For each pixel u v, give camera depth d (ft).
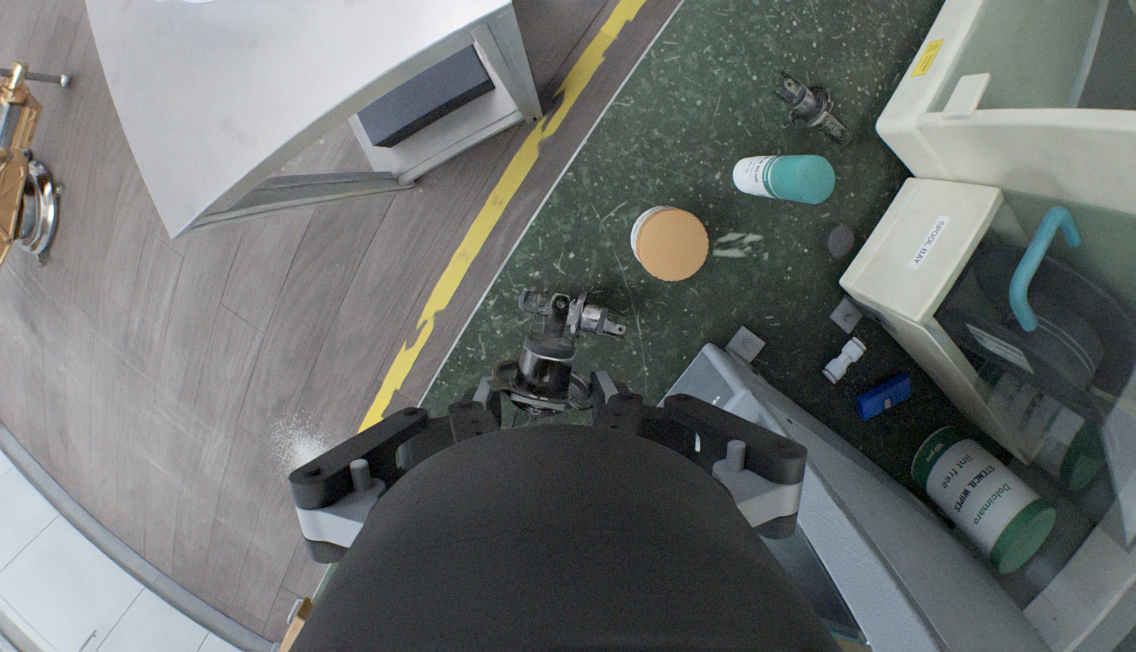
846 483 0.735
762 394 0.994
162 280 3.809
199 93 1.029
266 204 1.561
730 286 1.228
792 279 1.219
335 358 4.080
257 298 3.883
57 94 3.027
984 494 1.074
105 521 5.122
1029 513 0.896
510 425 1.371
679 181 1.136
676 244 1.059
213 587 5.404
